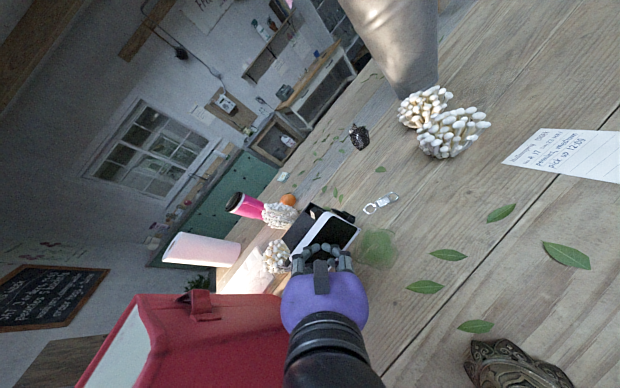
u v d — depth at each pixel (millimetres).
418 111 361
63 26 1373
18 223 1950
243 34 2196
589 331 157
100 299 1765
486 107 334
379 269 306
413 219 314
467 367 185
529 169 244
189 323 167
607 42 262
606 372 144
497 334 189
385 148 459
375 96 639
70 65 1667
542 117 266
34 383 1152
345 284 160
